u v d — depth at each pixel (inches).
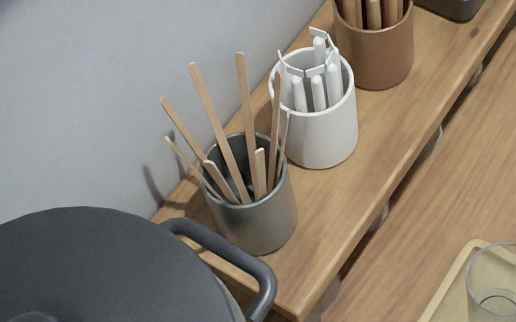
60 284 16.90
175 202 27.54
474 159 34.44
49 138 21.79
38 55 20.14
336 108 25.16
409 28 26.98
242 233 25.11
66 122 22.08
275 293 19.46
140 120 24.78
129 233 17.49
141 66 23.69
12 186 21.39
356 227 26.39
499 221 33.02
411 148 27.47
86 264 17.12
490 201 33.47
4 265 17.37
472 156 34.51
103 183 24.61
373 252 33.05
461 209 33.46
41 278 17.04
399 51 27.30
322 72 24.40
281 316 32.26
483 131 35.00
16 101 20.20
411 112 28.09
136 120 24.62
